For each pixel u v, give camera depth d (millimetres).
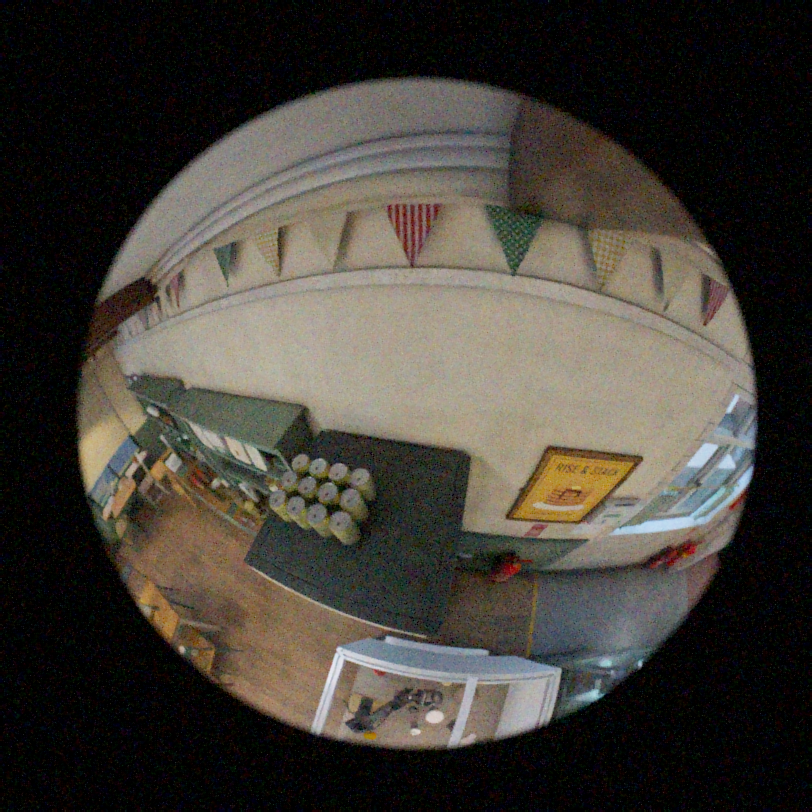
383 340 635
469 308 522
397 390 743
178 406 950
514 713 444
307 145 207
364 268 506
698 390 411
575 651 1100
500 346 567
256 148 151
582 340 488
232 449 1049
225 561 1862
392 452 837
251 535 2186
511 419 711
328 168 310
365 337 640
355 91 81
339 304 585
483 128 186
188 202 206
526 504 998
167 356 976
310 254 496
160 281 591
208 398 983
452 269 454
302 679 1030
